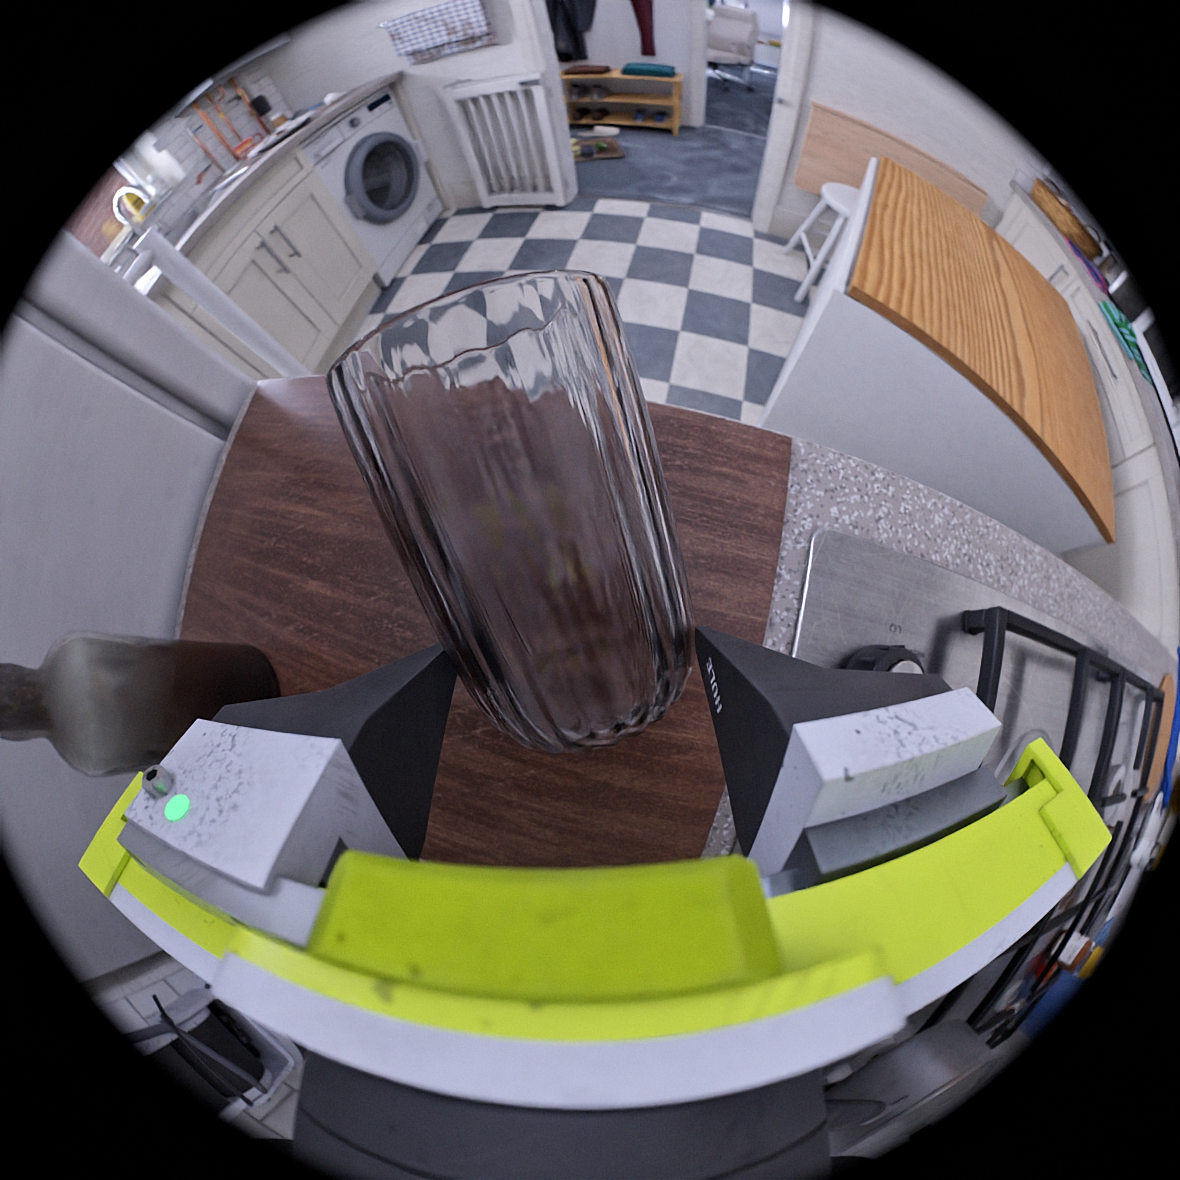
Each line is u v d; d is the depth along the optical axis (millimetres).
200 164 414
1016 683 172
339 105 492
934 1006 134
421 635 216
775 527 205
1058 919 98
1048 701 165
